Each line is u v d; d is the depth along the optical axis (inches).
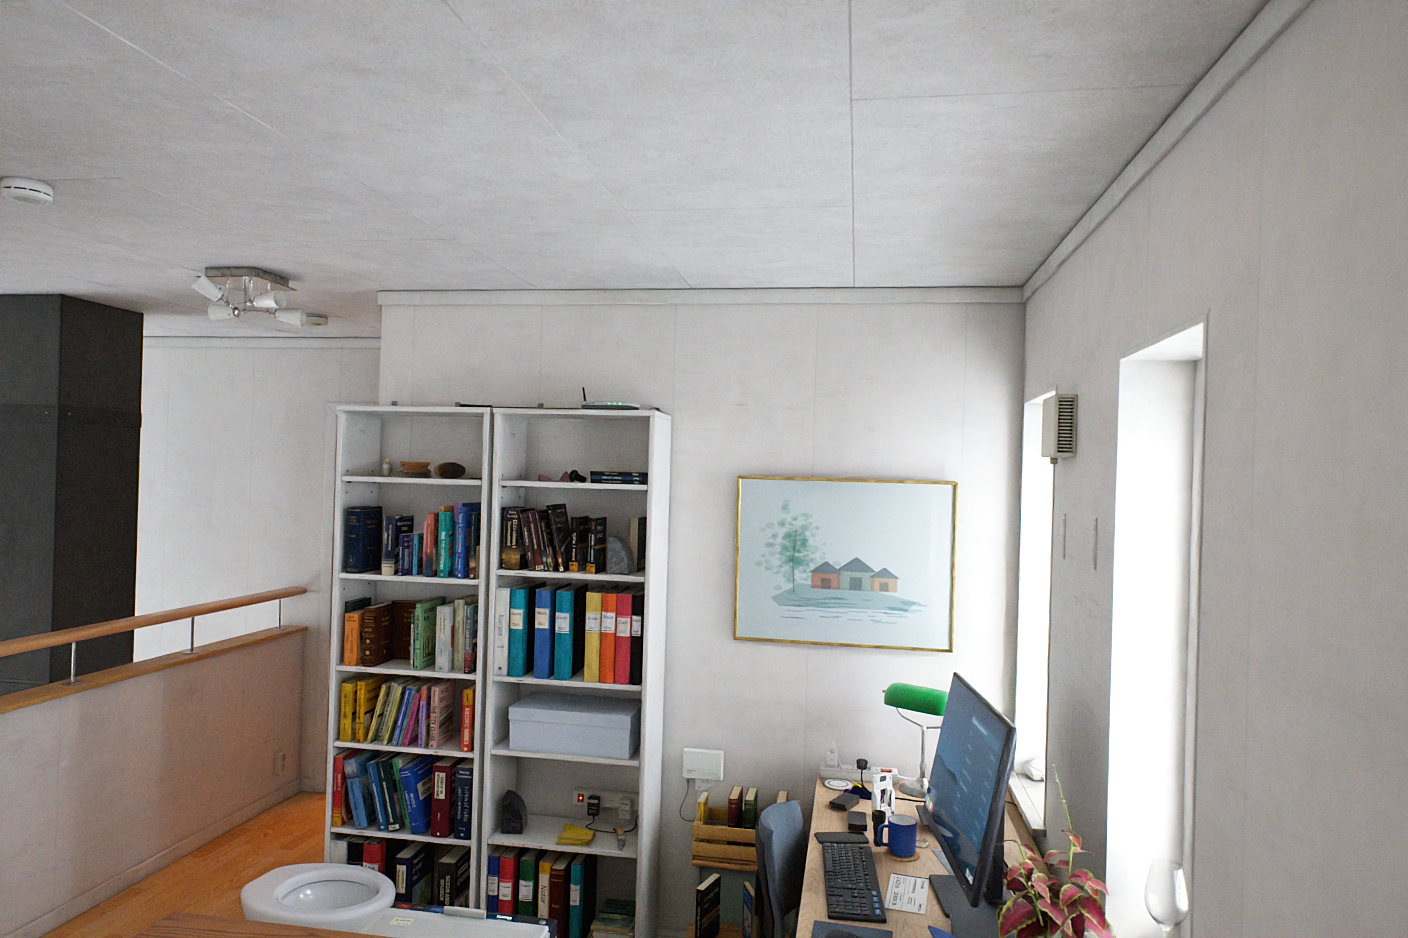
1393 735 38.49
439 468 134.79
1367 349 41.24
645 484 127.16
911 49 58.47
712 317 134.73
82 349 159.51
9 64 64.94
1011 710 127.17
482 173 85.33
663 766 135.58
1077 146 74.37
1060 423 96.01
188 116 73.53
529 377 139.53
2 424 156.87
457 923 80.32
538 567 127.69
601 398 137.56
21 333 156.33
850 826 108.71
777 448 132.97
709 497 134.64
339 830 132.38
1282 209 50.00
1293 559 47.57
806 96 66.06
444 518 130.03
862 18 54.73
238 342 201.36
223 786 174.48
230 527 201.98
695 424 135.07
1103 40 56.66
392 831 131.16
